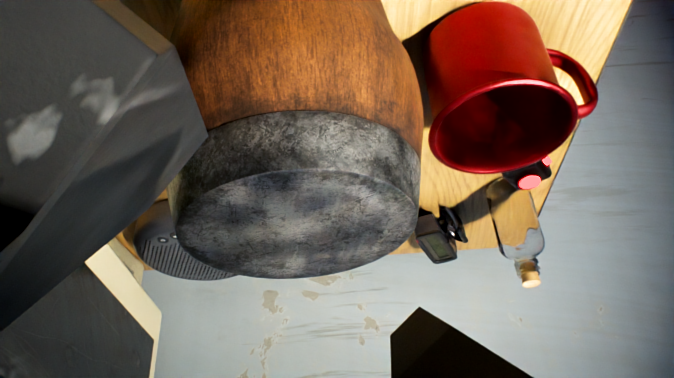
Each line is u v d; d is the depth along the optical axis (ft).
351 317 2.137
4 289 0.189
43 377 1.095
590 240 2.248
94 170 0.175
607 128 2.546
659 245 2.217
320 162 0.719
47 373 1.110
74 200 0.181
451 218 1.902
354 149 0.741
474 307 2.127
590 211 2.319
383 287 2.195
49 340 1.126
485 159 1.304
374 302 2.164
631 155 2.457
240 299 2.207
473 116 1.372
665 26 2.876
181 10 0.925
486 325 2.086
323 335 2.106
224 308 2.190
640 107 2.599
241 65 0.765
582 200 2.350
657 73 2.706
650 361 1.978
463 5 1.239
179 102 0.206
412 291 2.178
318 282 2.225
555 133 1.223
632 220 2.284
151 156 0.237
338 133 0.738
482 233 2.053
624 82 2.688
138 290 1.610
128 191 0.251
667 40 2.821
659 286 2.125
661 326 2.042
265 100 0.743
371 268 2.243
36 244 0.181
